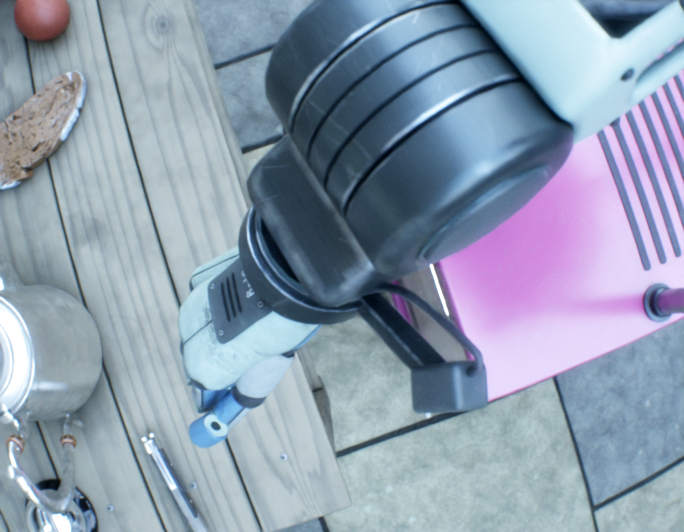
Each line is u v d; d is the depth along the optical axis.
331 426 0.936
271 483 0.573
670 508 1.343
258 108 1.409
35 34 0.570
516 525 1.331
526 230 0.766
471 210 0.178
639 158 0.781
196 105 0.607
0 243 0.588
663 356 1.380
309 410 0.582
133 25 0.615
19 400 0.424
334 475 0.576
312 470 0.576
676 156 0.782
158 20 0.616
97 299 0.586
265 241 0.253
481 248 0.762
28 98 0.604
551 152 0.176
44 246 0.589
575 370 1.371
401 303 1.213
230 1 1.435
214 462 0.574
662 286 0.759
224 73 1.416
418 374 0.233
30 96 0.604
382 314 0.253
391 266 0.193
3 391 0.417
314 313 0.254
